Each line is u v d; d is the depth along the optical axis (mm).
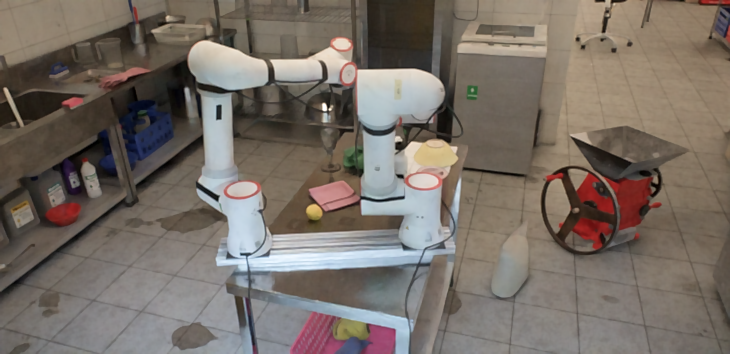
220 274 3035
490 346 2512
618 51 6511
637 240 3192
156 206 3699
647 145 3109
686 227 3292
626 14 8152
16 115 3069
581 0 9130
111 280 3019
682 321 2612
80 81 3638
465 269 3007
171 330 2665
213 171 1759
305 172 4063
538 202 3593
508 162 3862
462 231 3328
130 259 3183
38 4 3600
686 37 6953
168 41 4279
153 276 3038
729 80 5515
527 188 3756
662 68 5910
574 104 5079
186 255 3200
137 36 4307
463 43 3622
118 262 3161
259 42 4739
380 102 1409
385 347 2308
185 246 3280
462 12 4092
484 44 3584
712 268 2949
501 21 4035
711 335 2528
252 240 1747
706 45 6616
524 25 3863
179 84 4580
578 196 3024
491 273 2969
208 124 1702
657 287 2829
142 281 3003
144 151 4069
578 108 4990
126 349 2565
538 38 3550
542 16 3852
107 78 3440
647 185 3060
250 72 1559
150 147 4032
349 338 2251
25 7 3511
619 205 2939
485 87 3664
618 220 2826
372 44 3957
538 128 4221
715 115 4754
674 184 3742
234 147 4485
